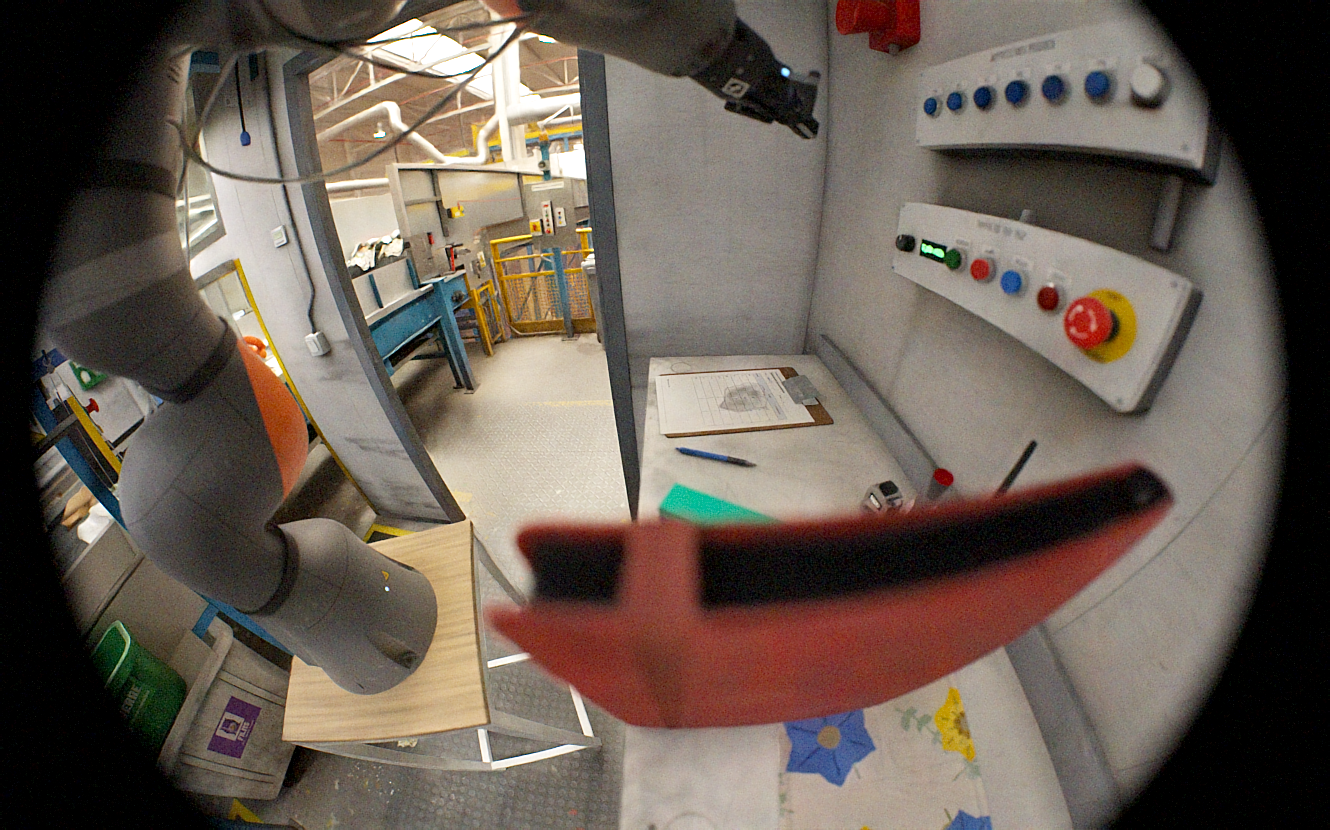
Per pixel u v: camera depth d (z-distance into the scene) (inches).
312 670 11.37
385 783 21.07
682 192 29.73
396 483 54.92
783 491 19.29
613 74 23.23
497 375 115.39
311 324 35.63
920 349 18.35
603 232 31.82
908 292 18.98
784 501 18.65
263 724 15.94
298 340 37.48
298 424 10.69
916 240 14.55
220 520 6.14
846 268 26.99
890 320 21.41
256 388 8.16
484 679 14.04
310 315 35.36
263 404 8.47
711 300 35.99
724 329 37.88
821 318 33.34
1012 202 9.69
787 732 8.81
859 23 11.57
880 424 22.49
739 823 6.21
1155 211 3.59
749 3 18.80
